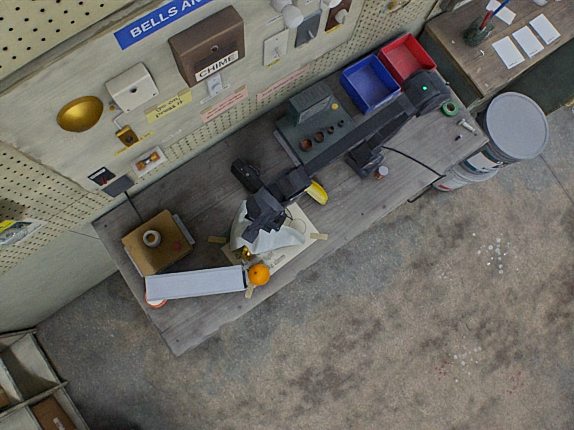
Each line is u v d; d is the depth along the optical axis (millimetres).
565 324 2333
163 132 1039
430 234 2364
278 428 2127
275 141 1448
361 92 1500
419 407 2195
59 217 1128
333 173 1444
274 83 1194
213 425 2106
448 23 1587
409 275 2315
